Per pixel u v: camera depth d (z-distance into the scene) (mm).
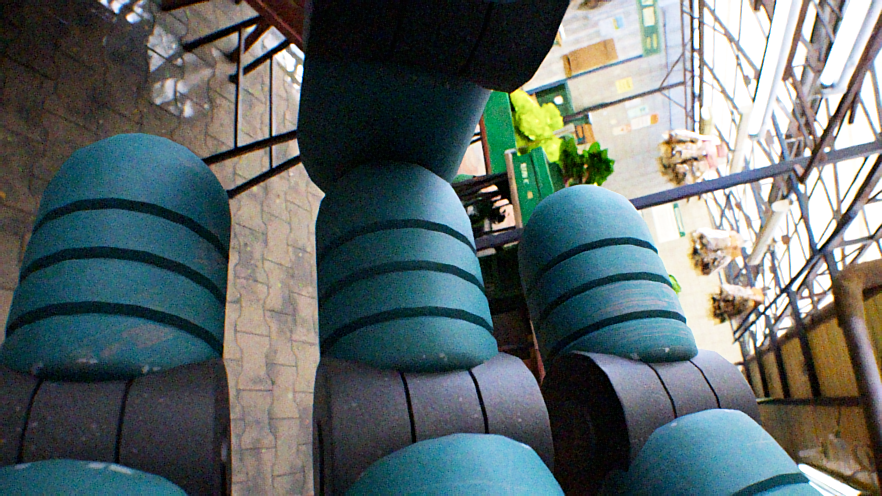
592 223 86
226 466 54
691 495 59
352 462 52
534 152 2598
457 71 71
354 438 53
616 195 92
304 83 77
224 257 69
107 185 56
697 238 3857
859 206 2540
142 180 59
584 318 80
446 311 66
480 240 2552
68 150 1240
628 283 81
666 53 9180
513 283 4144
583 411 74
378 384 57
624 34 8023
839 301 1965
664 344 76
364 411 55
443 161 85
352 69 68
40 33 1176
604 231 85
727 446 62
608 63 8030
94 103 1332
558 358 82
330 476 52
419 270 67
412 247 68
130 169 59
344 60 67
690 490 60
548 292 86
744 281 11506
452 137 81
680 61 9448
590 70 8112
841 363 2779
